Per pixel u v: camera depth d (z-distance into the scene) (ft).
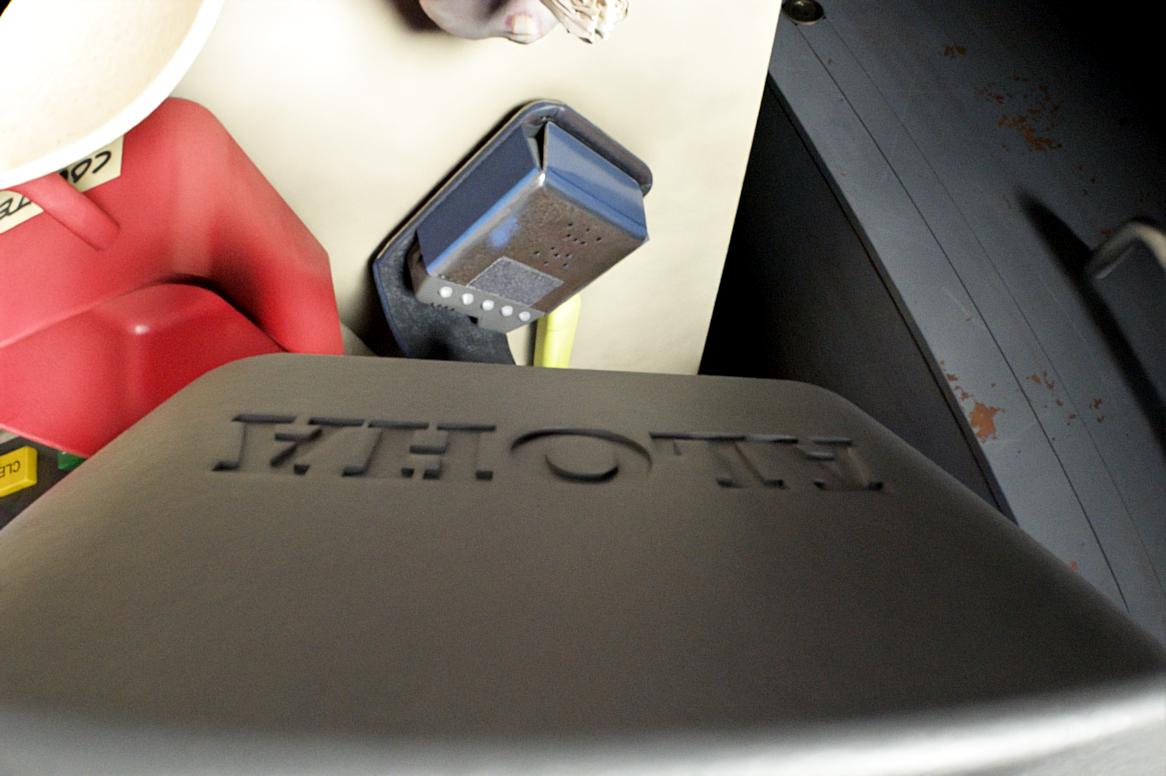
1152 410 0.843
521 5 0.364
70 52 0.269
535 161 0.575
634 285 1.016
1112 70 1.073
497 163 0.605
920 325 0.922
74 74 0.266
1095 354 0.881
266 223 0.537
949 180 1.006
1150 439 0.829
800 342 1.406
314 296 0.607
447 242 0.642
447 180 0.673
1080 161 1.002
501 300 0.754
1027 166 1.005
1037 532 0.804
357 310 0.846
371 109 0.556
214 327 0.700
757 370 1.786
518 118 0.585
